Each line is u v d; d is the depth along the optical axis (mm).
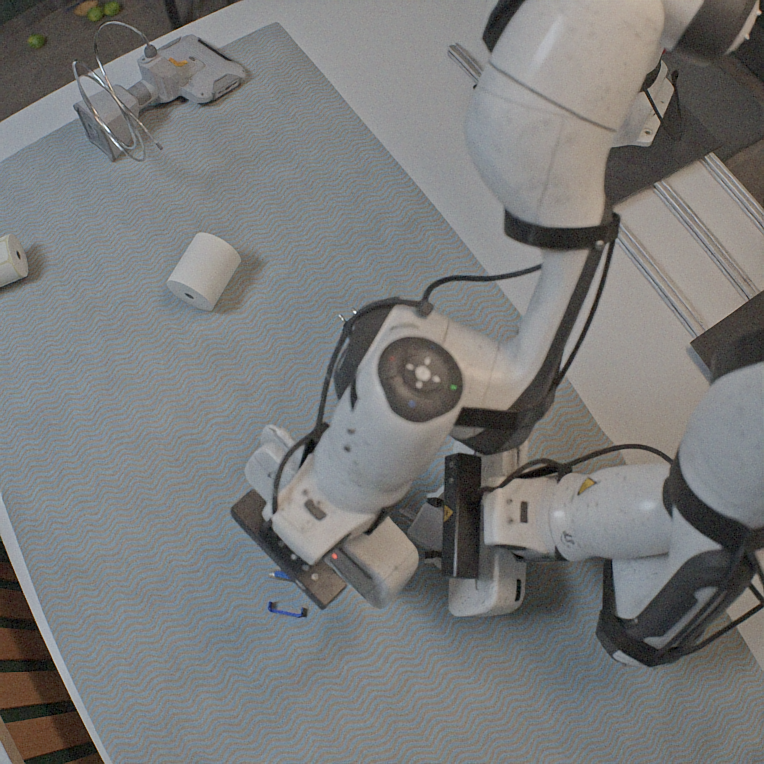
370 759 732
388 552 642
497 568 693
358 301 941
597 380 900
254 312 936
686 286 951
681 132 975
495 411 586
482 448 616
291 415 884
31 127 1071
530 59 440
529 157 469
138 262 967
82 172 1029
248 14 1155
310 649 772
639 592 624
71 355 916
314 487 588
